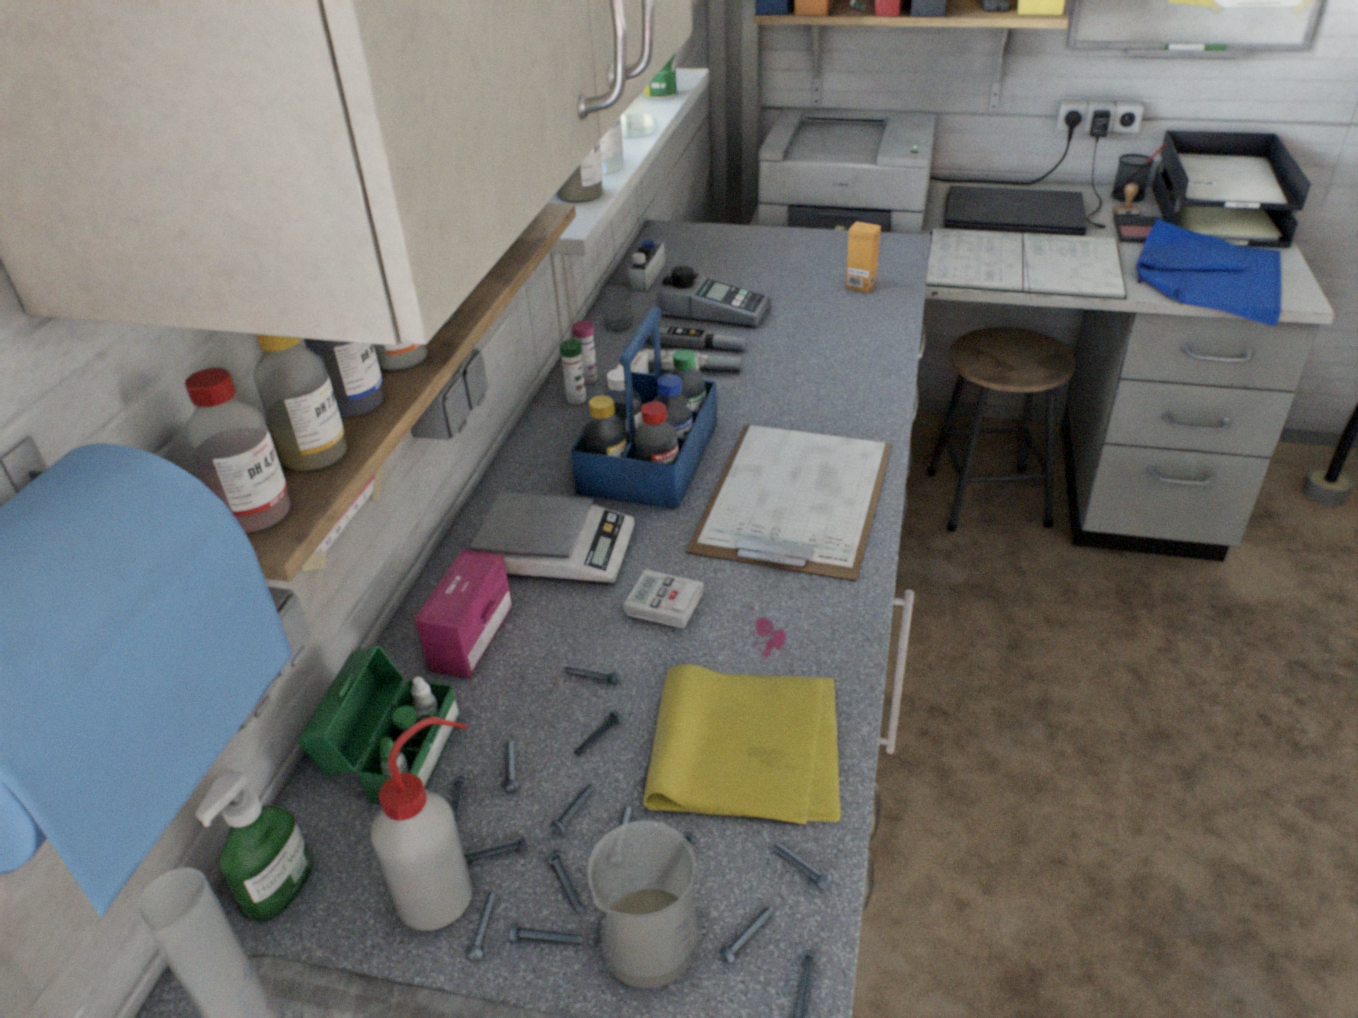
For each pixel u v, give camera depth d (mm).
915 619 2577
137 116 625
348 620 1228
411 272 652
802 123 2750
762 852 1040
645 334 1462
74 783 581
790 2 2458
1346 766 2188
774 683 1210
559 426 1669
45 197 675
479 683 1234
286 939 985
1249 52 2539
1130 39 2568
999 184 2816
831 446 1591
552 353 1824
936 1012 1811
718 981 937
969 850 2060
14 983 796
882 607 1312
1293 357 2279
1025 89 2695
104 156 647
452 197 697
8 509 639
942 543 2804
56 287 718
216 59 593
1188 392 2379
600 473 1485
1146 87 2632
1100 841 2066
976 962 1879
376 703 1157
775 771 1109
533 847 1054
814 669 1233
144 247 682
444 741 1153
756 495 1500
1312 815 2098
